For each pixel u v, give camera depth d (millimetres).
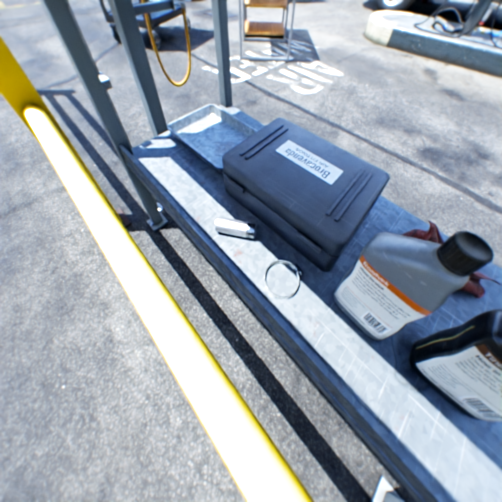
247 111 1469
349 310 388
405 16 2424
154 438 540
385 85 1751
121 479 500
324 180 469
